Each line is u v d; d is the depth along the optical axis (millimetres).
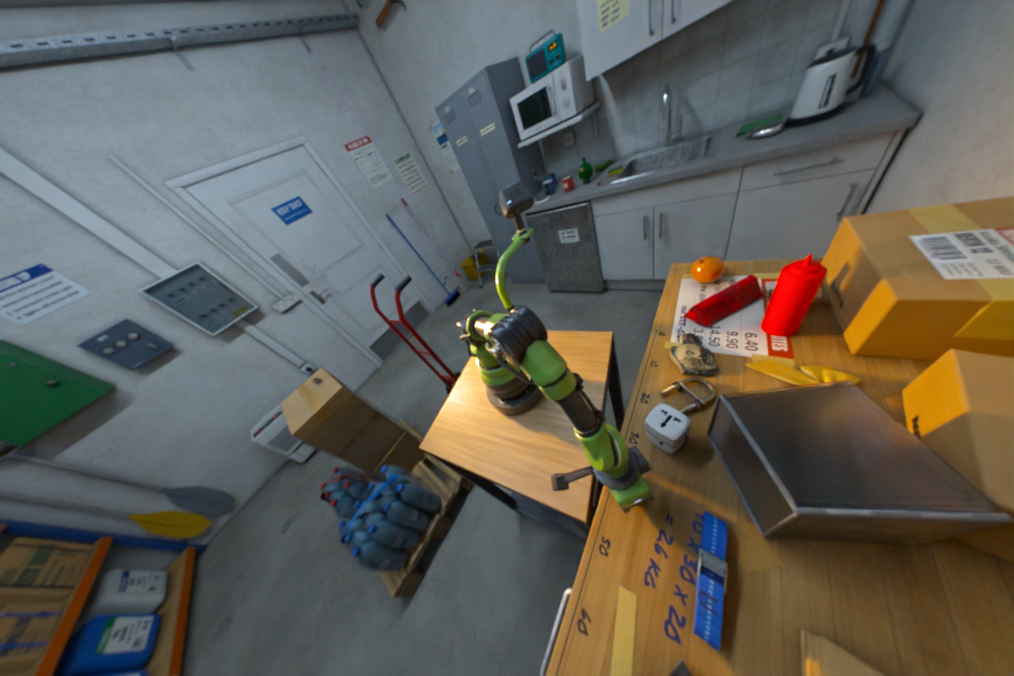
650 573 362
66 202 1356
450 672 955
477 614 1041
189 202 1686
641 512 414
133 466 1658
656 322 679
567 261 2126
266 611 1401
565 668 333
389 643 1089
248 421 2067
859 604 283
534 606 991
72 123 1361
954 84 745
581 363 707
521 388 634
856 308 447
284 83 1973
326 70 2162
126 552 1681
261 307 2038
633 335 1743
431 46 2062
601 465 313
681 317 658
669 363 580
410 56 2211
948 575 275
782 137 1116
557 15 1554
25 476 1386
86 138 1396
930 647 252
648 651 317
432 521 1257
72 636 1267
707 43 1327
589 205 1701
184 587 1615
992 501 219
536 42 1555
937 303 351
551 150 2126
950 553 283
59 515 1479
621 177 1655
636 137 1761
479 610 1048
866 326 421
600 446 309
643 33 1237
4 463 1339
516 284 2966
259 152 1908
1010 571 263
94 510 1531
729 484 396
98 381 1496
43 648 1097
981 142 636
